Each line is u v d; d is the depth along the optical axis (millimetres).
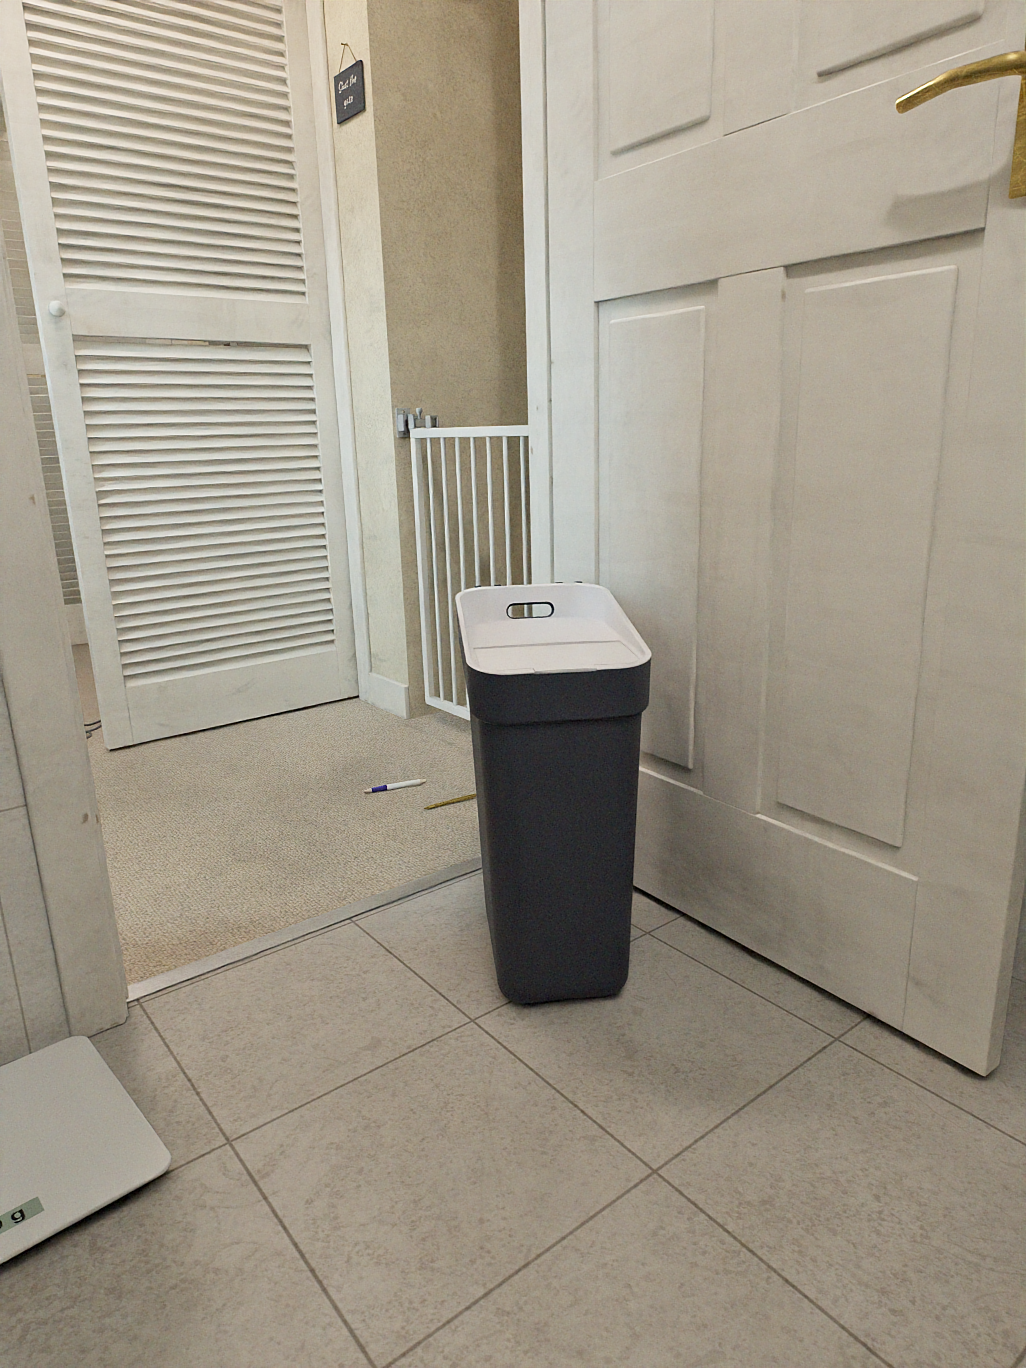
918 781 1059
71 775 1102
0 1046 1128
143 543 2219
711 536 1235
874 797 1105
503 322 2399
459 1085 1079
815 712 1153
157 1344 780
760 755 1241
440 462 2364
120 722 2255
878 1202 903
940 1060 1100
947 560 983
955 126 888
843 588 1087
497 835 1138
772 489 1143
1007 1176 930
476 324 2349
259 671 2458
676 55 1142
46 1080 1070
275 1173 957
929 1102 1033
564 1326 786
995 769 973
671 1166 953
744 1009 1206
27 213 1927
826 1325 781
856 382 1025
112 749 2282
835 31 971
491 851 1156
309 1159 975
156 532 2229
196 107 2105
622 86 1222
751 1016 1191
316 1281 834
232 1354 770
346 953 1359
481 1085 1078
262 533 2400
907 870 1093
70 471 2075
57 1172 935
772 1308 797
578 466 1431
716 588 1245
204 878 1602
